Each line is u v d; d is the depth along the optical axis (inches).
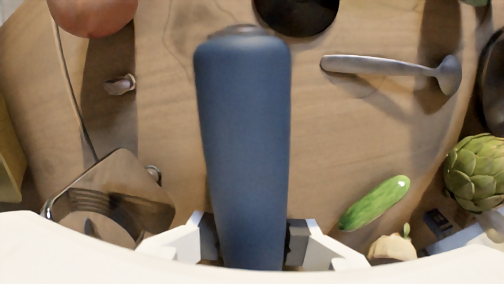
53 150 8.17
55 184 9.06
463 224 8.36
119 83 6.33
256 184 2.15
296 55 6.44
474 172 5.24
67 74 6.92
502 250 7.83
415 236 9.79
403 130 7.26
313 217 8.97
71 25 3.91
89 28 4.16
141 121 7.45
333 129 7.36
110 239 4.47
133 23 6.06
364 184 8.26
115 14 4.34
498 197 4.36
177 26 6.15
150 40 6.31
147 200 6.55
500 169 4.27
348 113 7.11
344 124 7.27
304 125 7.34
